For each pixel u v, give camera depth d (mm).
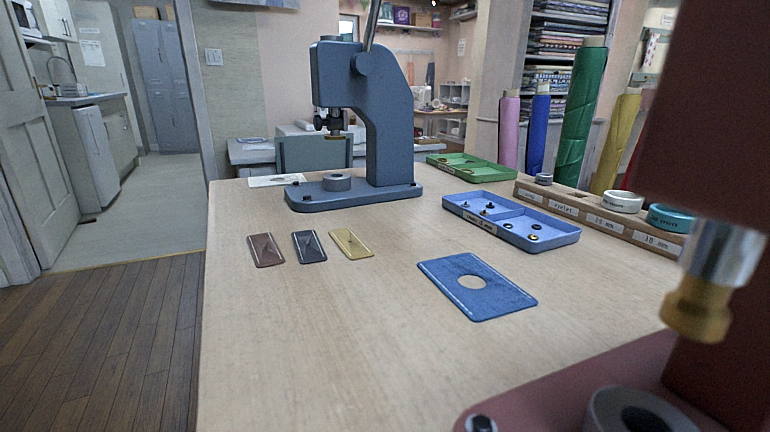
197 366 1394
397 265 384
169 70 4823
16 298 1798
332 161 1734
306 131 1864
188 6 1817
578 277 367
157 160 4808
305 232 457
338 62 504
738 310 177
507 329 288
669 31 3983
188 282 1963
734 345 180
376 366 248
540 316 304
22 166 1999
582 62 647
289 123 2242
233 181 686
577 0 2882
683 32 108
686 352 201
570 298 331
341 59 504
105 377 1336
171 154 5181
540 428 187
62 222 2392
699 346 194
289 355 257
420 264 382
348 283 349
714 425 190
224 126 2090
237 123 2115
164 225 2710
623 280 362
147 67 4711
